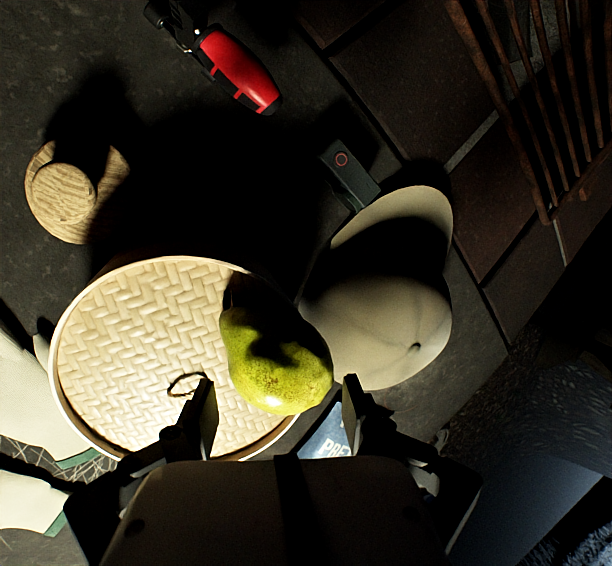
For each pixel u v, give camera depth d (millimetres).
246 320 199
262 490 89
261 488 90
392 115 322
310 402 204
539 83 694
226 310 209
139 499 84
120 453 235
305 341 200
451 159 369
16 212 232
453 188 382
